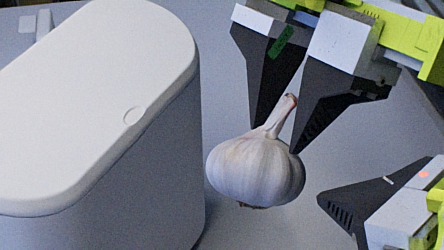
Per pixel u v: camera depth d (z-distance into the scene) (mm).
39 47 569
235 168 449
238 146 454
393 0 1029
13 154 498
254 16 469
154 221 621
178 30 627
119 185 547
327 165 830
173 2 1086
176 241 677
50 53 568
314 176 816
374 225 373
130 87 568
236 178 449
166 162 609
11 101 527
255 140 456
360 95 441
